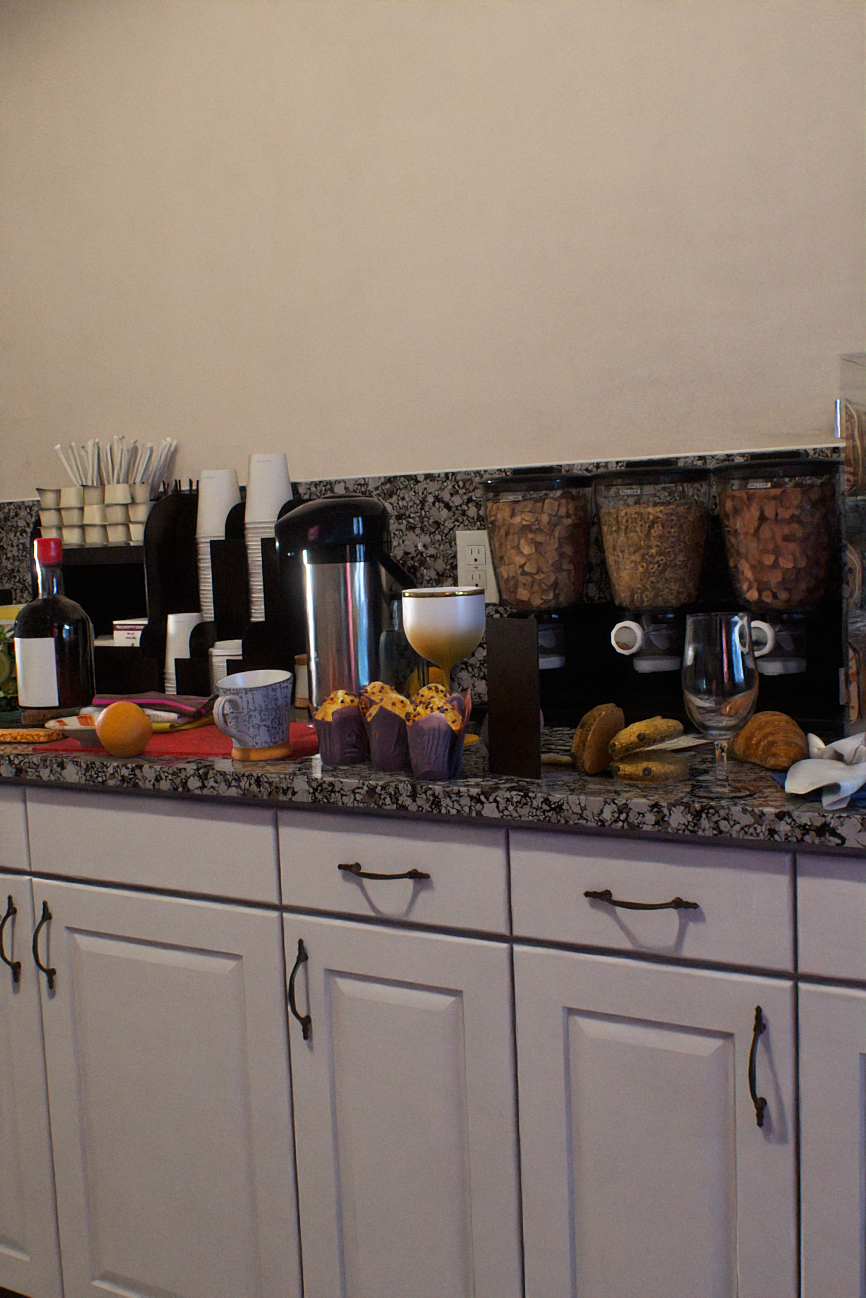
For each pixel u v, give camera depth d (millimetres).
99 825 1729
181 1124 1710
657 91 1901
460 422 2117
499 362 2071
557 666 2022
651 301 1937
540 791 1386
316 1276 1620
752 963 1298
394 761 1531
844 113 1774
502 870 1431
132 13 2371
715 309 1890
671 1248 1373
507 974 1441
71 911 1772
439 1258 1524
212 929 1648
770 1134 1305
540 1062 1430
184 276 2369
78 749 1775
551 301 2017
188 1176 1713
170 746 1766
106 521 2289
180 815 1656
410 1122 1525
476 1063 1471
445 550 2132
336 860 1541
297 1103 1607
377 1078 1543
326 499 1981
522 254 2033
